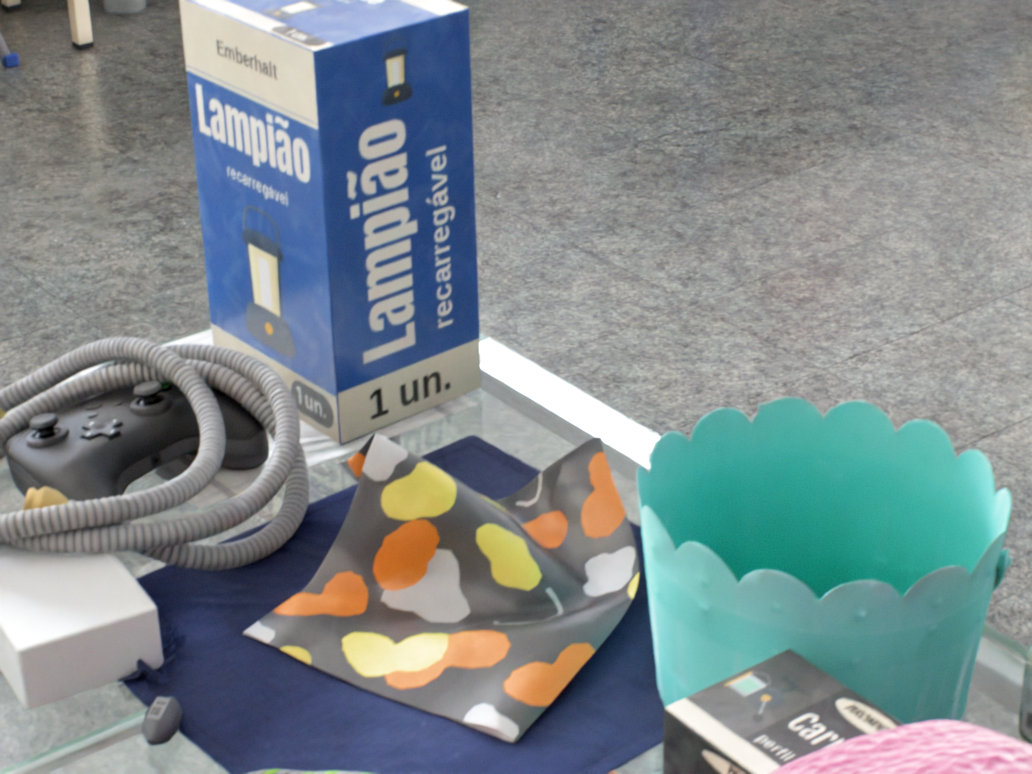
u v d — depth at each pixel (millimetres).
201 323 3674
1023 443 3251
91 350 1414
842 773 826
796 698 1019
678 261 3854
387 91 1346
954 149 4293
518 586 1242
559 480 1326
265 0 1388
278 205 1387
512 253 3900
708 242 3923
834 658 1065
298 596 1263
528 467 1395
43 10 5205
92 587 1211
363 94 1334
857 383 3431
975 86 4606
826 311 3662
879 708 1011
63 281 3836
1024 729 1117
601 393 3420
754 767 974
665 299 3717
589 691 1178
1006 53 4785
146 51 4923
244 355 1395
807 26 4977
